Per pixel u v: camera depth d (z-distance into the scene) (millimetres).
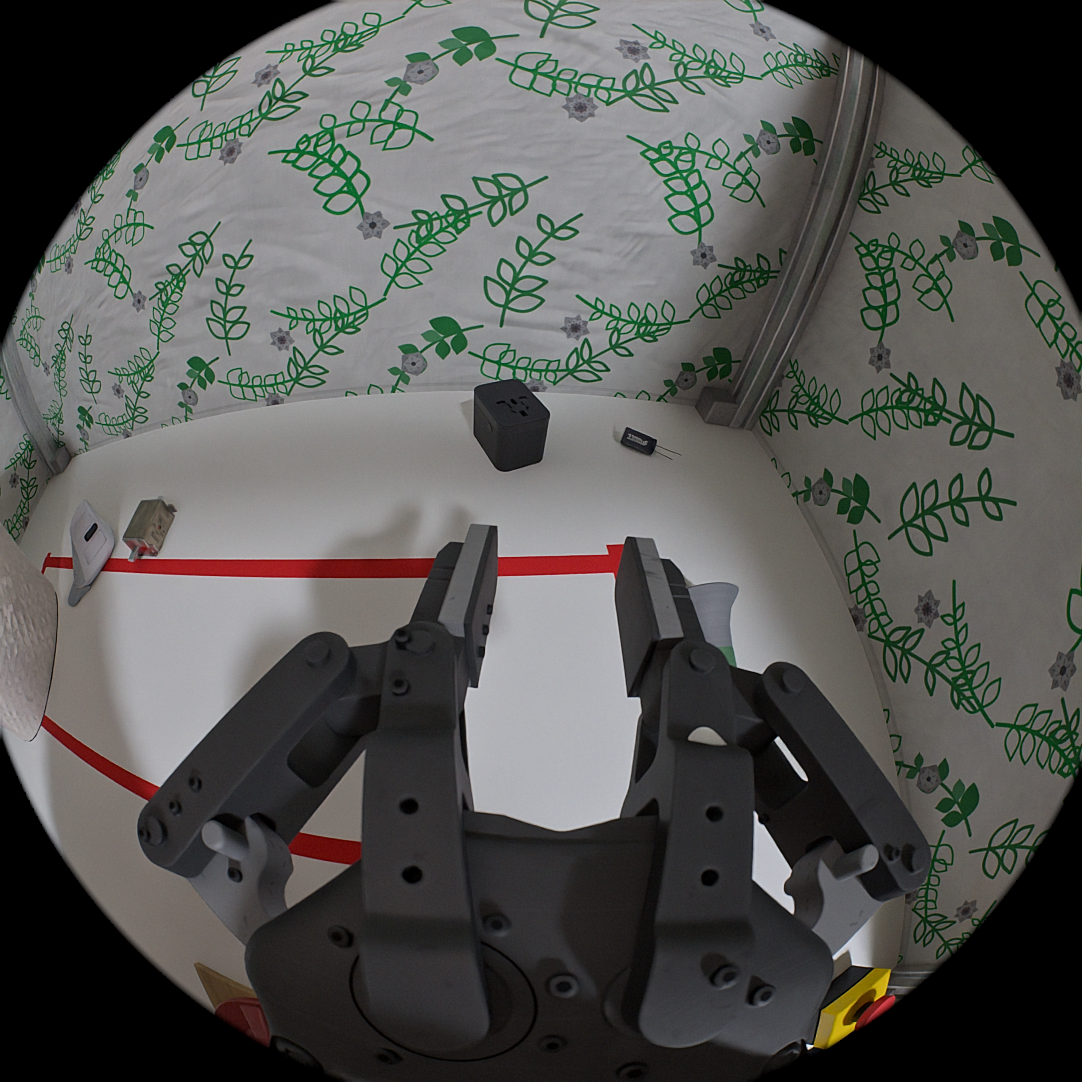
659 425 429
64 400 193
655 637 71
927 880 100
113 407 267
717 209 253
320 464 326
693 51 95
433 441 361
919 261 148
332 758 59
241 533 269
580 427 403
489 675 239
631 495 352
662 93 149
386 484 322
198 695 183
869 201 166
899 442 237
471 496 326
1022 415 97
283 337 310
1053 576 77
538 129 188
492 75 133
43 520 194
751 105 139
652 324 371
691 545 327
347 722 61
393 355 365
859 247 211
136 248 129
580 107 169
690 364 417
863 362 261
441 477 334
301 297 280
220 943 66
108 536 209
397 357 368
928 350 179
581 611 276
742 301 343
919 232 130
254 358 317
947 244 106
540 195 246
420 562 281
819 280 275
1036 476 93
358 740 64
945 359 164
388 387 397
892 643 247
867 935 99
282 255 235
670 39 86
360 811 172
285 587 250
